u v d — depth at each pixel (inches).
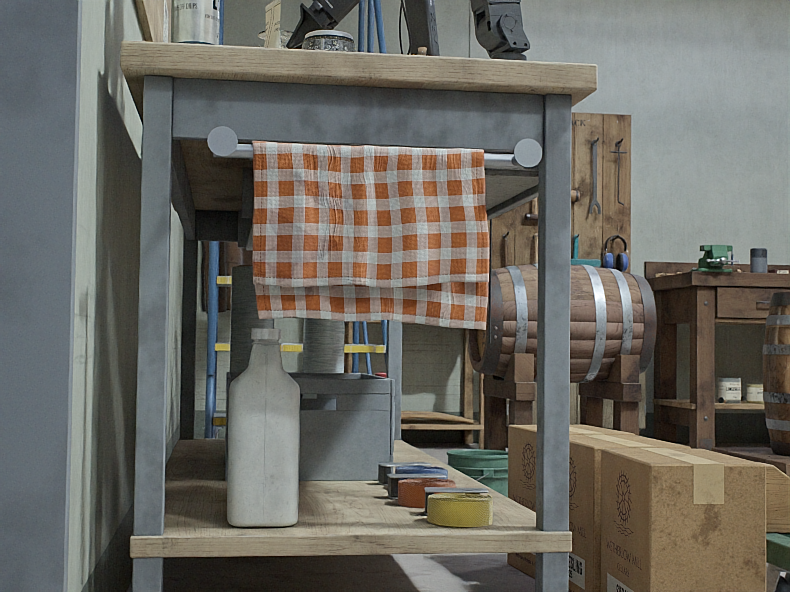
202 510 71.29
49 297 52.68
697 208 237.43
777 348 144.74
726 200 238.43
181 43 61.93
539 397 66.02
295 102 64.16
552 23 234.56
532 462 95.07
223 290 221.48
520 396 132.74
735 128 239.37
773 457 142.30
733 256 238.14
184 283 124.62
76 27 53.35
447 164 60.24
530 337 135.10
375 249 59.81
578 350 136.03
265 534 62.57
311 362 121.79
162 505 61.88
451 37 231.37
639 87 236.70
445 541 63.84
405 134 64.99
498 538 64.28
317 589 89.16
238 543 62.20
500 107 65.86
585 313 135.65
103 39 63.91
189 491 80.42
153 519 61.76
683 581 67.83
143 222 62.33
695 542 68.00
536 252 229.18
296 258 58.76
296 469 65.44
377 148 59.93
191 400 124.22
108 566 72.69
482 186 60.57
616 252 233.61
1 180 52.58
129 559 89.32
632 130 236.09
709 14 239.59
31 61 53.00
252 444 64.54
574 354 136.24
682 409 220.10
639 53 237.00
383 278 59.72
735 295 212.65
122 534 82.54
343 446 88.20
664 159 236.84
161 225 62.46
